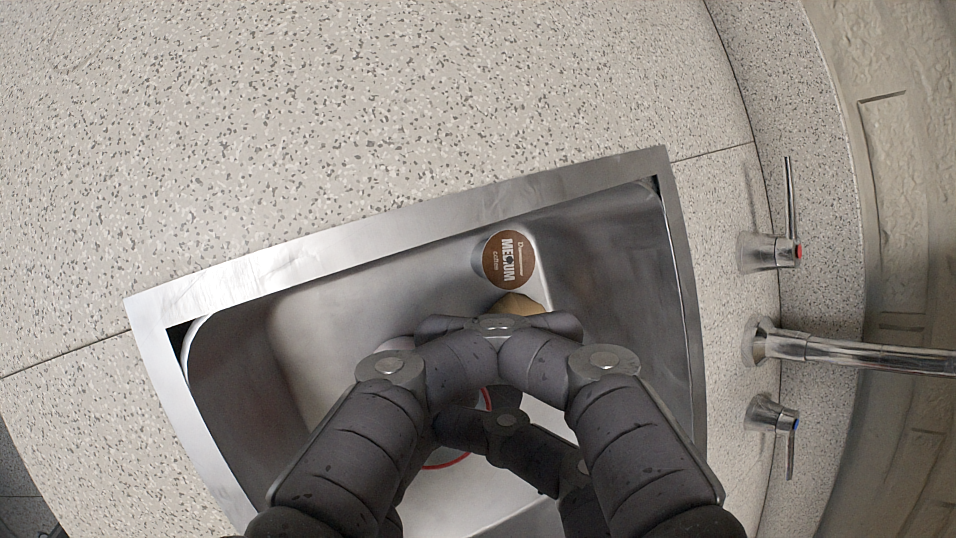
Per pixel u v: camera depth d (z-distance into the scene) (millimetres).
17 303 81
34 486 431
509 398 358
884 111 159
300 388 285
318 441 71
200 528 115
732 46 267
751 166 279
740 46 259
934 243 139
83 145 102
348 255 152
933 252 141
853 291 217
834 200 222
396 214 160
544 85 192
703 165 246
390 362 105
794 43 208
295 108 144
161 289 119
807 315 269
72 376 95
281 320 282
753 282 275
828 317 246
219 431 133
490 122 179
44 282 91
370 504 61
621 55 217
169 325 120
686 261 231
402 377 97
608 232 278
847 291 223
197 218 128
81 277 102
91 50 98
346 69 153
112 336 110
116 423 104
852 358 174
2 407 64
